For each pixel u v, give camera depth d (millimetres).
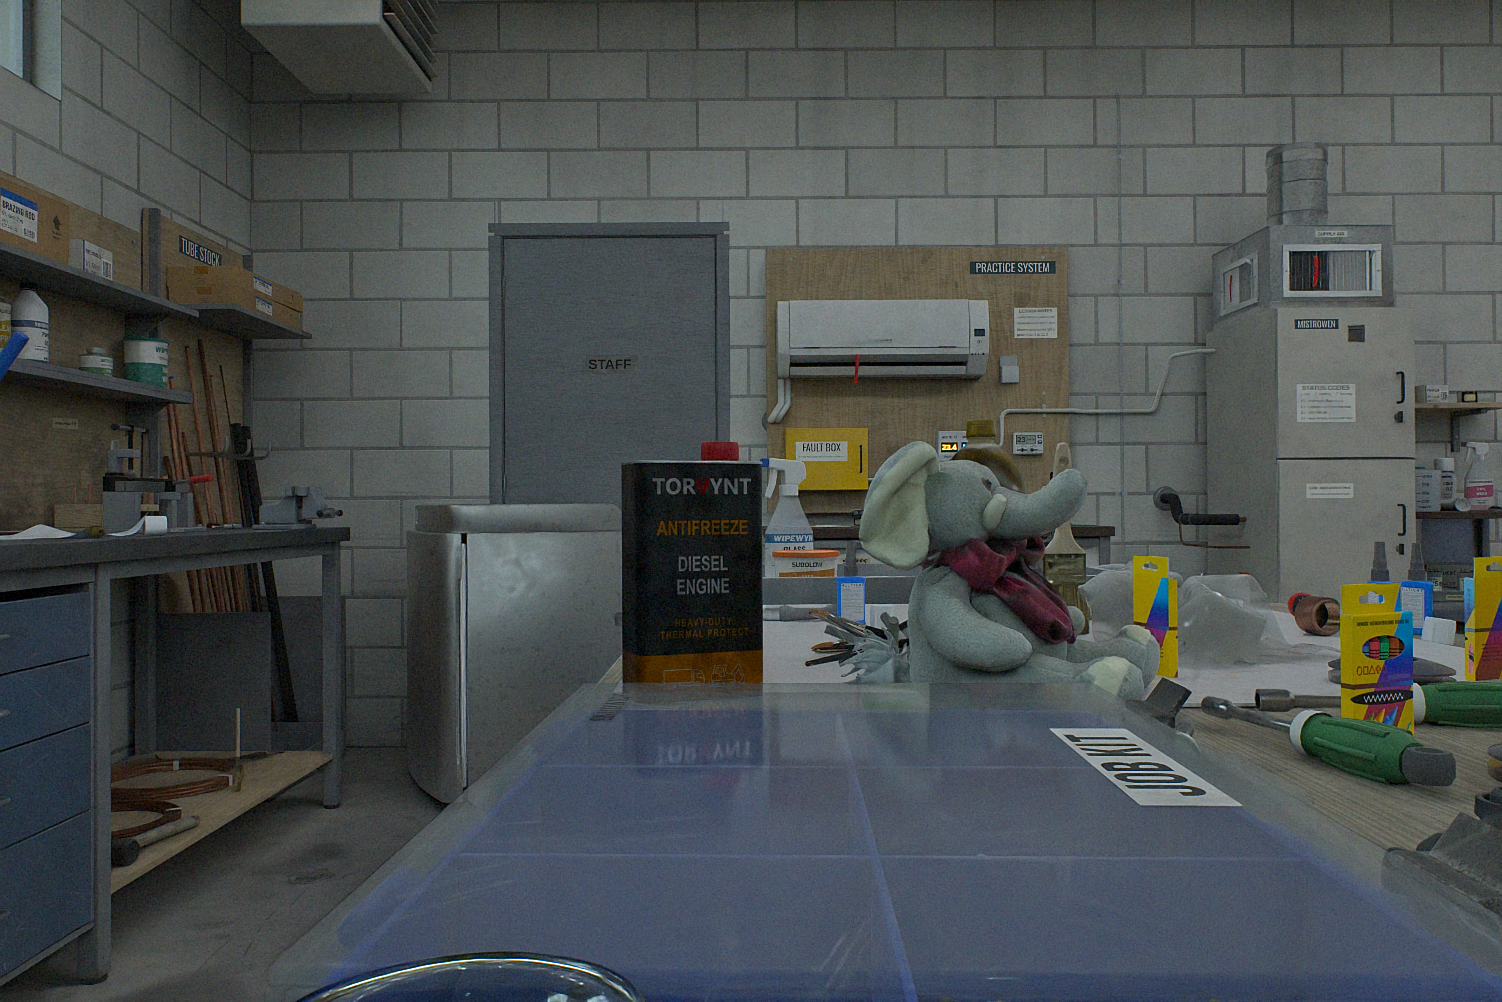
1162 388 4302
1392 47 4328
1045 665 777
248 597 4177
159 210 3537
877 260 4266
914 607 862
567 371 4338
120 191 3421
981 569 833
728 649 863
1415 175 4325
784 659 1090
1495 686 758
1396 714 687
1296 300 3760
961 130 4328
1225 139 4326
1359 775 626
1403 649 691
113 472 2645
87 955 2171
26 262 2688
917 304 4071
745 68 4332
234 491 4108
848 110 4329
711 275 4340
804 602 1796
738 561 866
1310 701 782
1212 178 4326
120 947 2356
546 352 4339
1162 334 4322
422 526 3651
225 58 4122
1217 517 3897
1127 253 4324
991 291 4264
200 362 3857
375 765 4008
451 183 4331
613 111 4331
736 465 867
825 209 4327
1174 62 4329
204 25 3962
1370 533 3668
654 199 4329
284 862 2915
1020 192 4326
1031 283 4264
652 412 4336
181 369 3727
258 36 3615
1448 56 4327
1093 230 4325
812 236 4327
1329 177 4325
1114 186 4326
